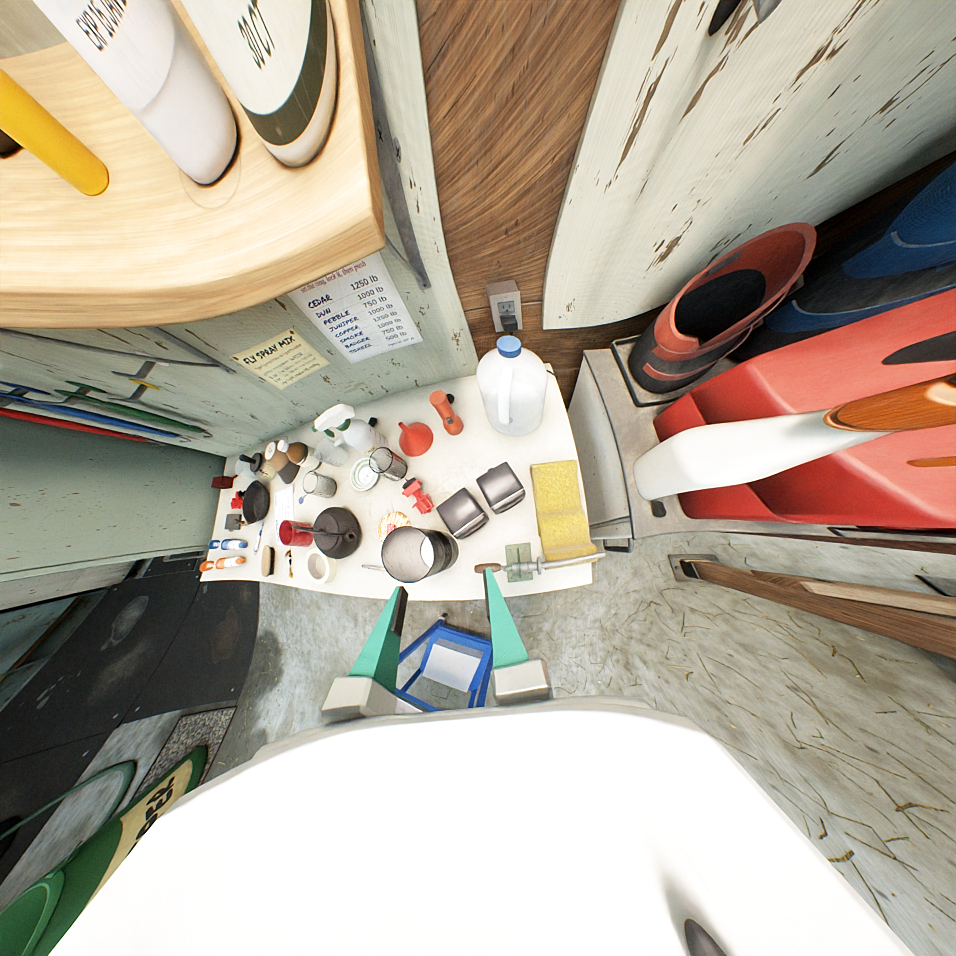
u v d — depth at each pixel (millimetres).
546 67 256
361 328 464
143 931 54
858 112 334
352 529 641
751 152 322
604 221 317
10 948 1485
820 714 997
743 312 389
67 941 59
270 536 790
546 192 299
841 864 968
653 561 1165
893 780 971
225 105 195
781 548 1077
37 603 2295
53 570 717
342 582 672
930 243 351
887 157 376
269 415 723
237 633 1829
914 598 816
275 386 587
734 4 259
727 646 1045
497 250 337
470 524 532
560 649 1207
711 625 1062
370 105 191
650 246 354
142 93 186
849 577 1041
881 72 320
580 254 340
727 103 291
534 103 263
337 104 172
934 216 348
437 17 239
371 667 85
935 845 955
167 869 58
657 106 275
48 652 2235
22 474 711
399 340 527
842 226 441
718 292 395
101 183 230
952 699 981
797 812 983
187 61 186
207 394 579
